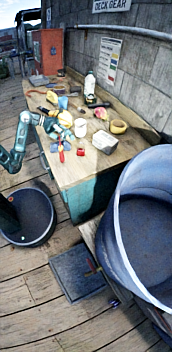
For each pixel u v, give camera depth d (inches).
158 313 18.90
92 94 39.11
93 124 33.28
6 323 24.85
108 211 17.27
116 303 34.68
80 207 37.44
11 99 102.96
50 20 53.42
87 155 27.05
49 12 49.97
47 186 59.08
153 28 18.13
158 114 28.28
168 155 20.53
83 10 29.92
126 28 20.64
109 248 14.58
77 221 47.57
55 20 48.91
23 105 97.10
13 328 24.41
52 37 42.48
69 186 23.72
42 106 36.46
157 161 21.52
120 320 31.69
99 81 42.32
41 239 38.66
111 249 14.26
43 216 41.78
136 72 28.00
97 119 34.81
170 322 15.32
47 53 47.63
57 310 31.97
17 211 41.18
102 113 32.63
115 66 32.59
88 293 35.82
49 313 30.83
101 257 22.20
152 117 30.17
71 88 41.41
